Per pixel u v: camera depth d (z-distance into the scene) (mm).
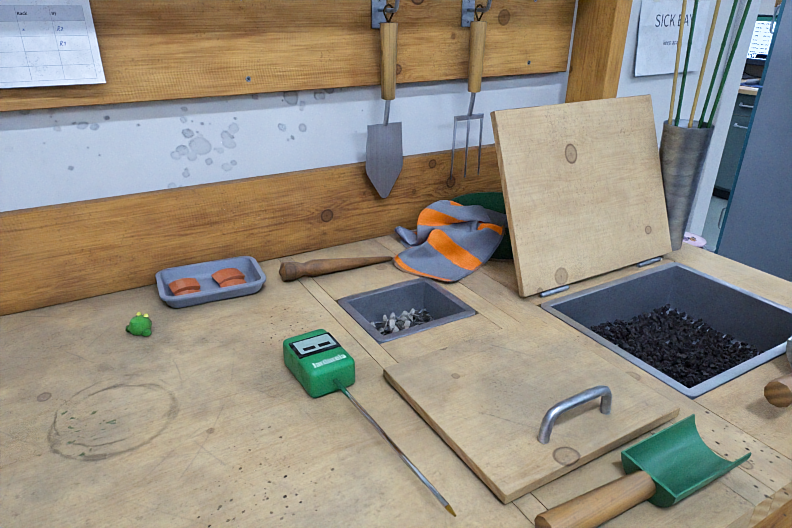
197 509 462
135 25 688
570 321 733
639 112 881
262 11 754
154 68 715
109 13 670
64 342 680
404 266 866
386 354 664
